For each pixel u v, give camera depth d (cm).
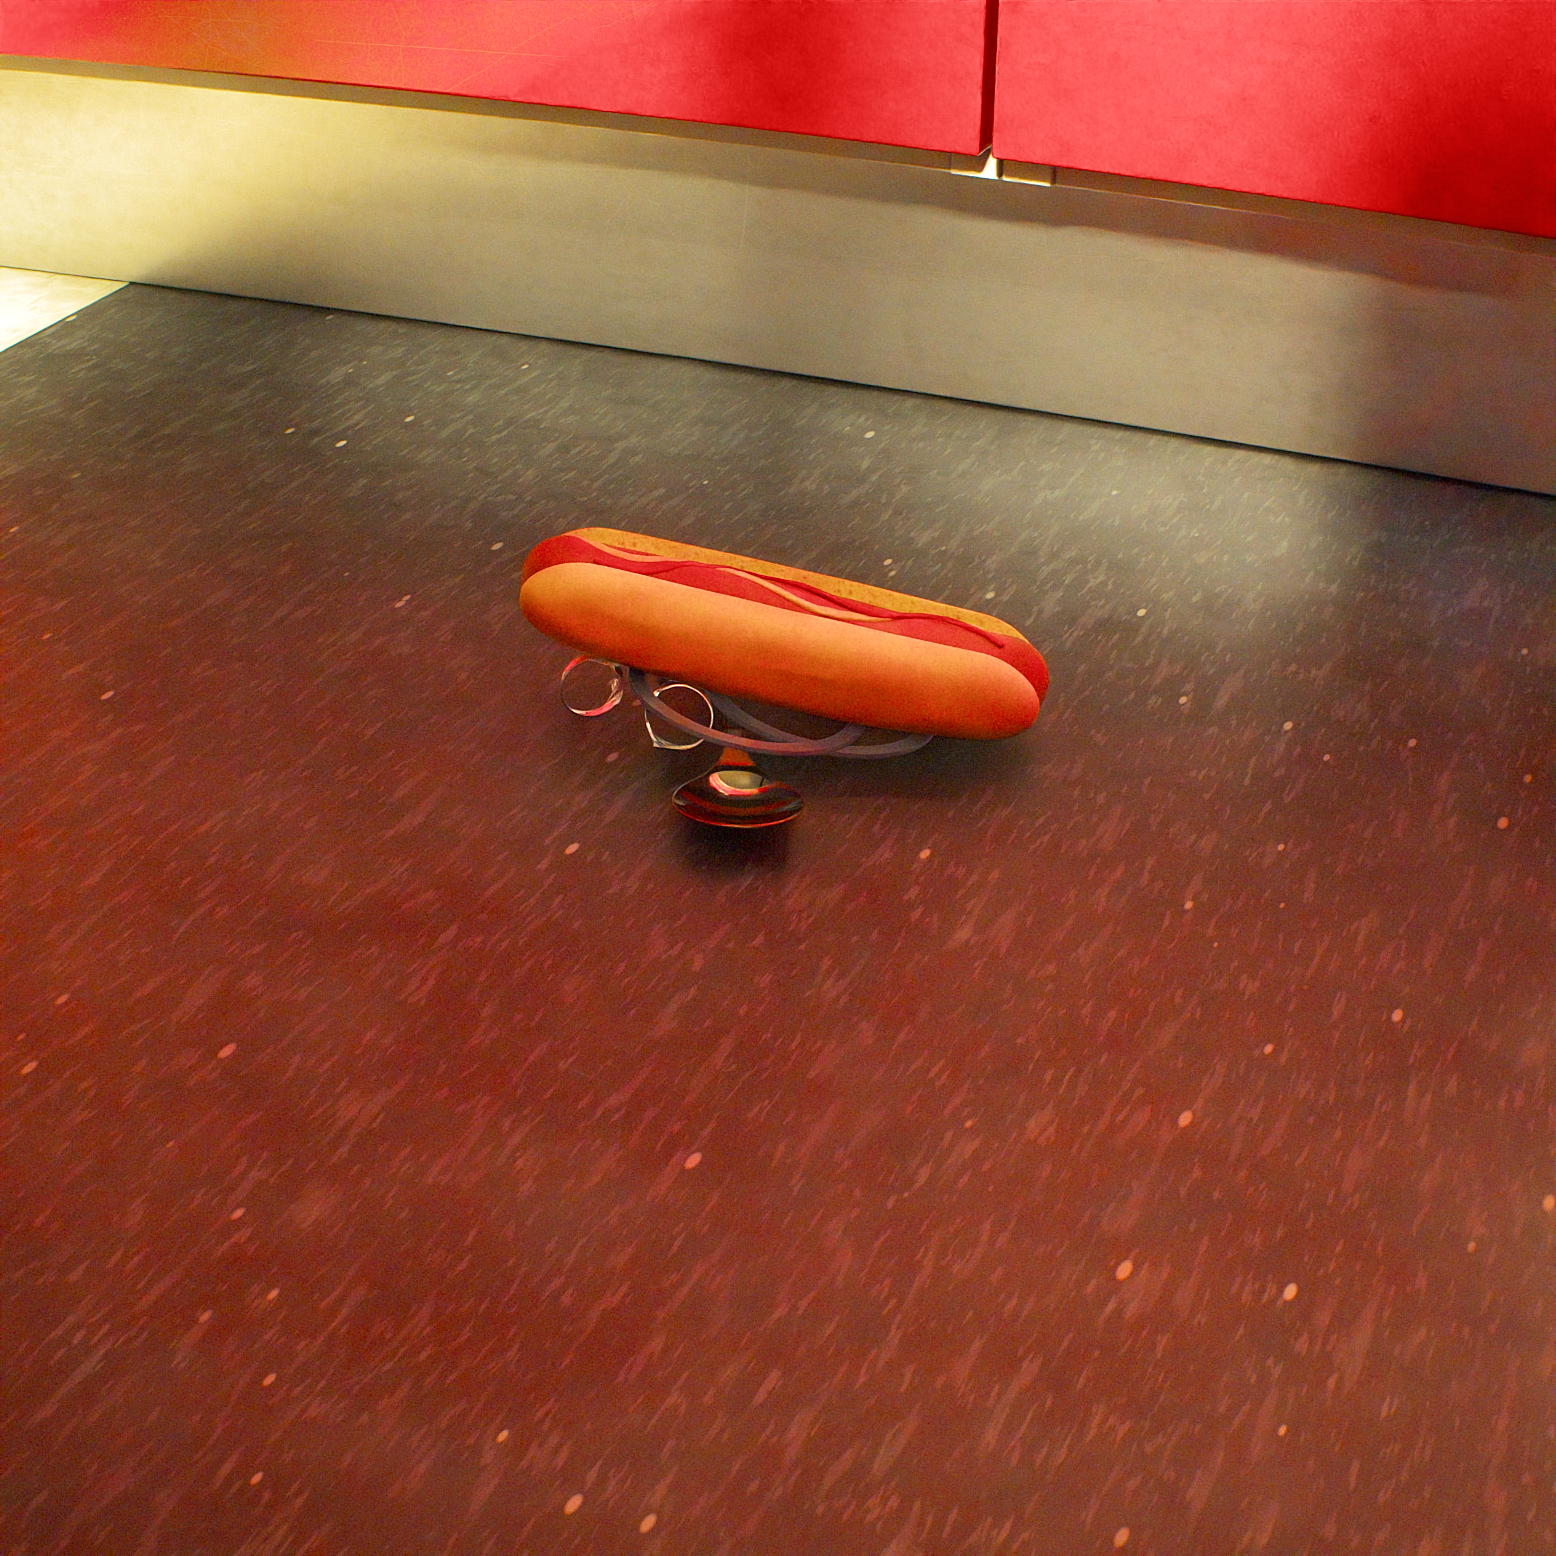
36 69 112.1
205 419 106.2
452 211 113.7
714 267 110.7
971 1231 62.9
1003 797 81.1
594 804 80.1
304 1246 61.7
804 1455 56.2
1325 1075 68.7
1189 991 72.1
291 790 80.4
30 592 92.0
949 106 97.4
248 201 116.8
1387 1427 57.1
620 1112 66.7
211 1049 68.5
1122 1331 59.9
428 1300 60.2
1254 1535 54.2
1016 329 107.4
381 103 107.4
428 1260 61.5
